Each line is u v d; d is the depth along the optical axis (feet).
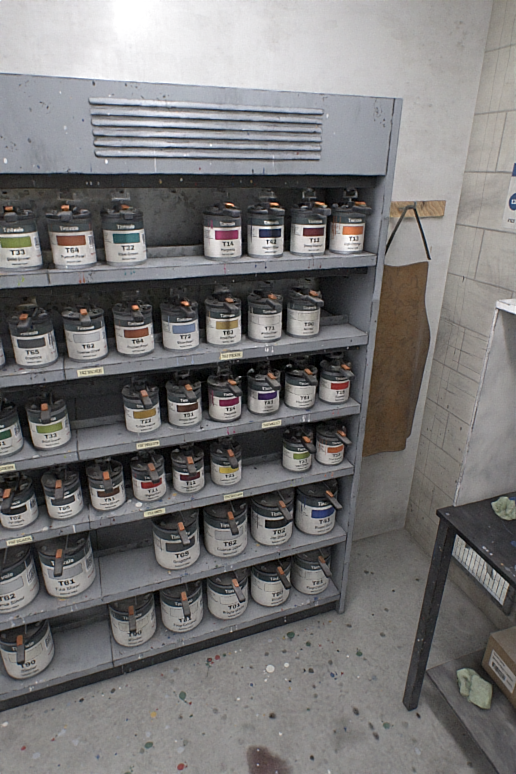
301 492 6.396
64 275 4.134
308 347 5.237
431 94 5.951
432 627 5.404
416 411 7.959
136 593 5.769
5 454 4.672
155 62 4.862
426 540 8.412
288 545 6.412
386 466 8.225
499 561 4.233
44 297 5.332
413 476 8.523
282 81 5.326
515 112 5.675
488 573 7.251
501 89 5.812
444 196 6.568
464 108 6.169
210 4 4.827
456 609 7.356
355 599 7.505
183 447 5.512
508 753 4.909
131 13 4.642
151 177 4.211
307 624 7.087
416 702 5.946
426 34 5.650
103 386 5.955
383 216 4.929
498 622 7.033
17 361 4.458
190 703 6.027
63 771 5.343
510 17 5.574
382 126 4.560
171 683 6.261
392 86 5.753
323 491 6.389
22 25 4.408
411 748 5.593
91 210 5.153
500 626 7.006
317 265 4.894
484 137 6.137
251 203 5.692
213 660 6.557
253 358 5.245
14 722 5.804
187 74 4.996
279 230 4.740
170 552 5.862
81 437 5.042
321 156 4.477
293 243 4.962
